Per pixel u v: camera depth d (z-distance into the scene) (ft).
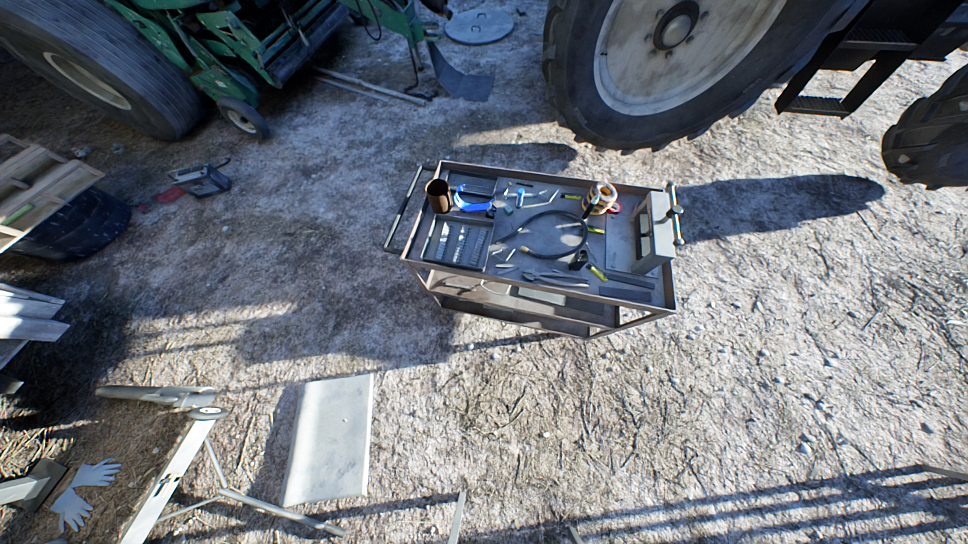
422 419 4.546
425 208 3.211
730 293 5.275
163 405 4.863
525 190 3.327
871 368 4.549
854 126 7.214
